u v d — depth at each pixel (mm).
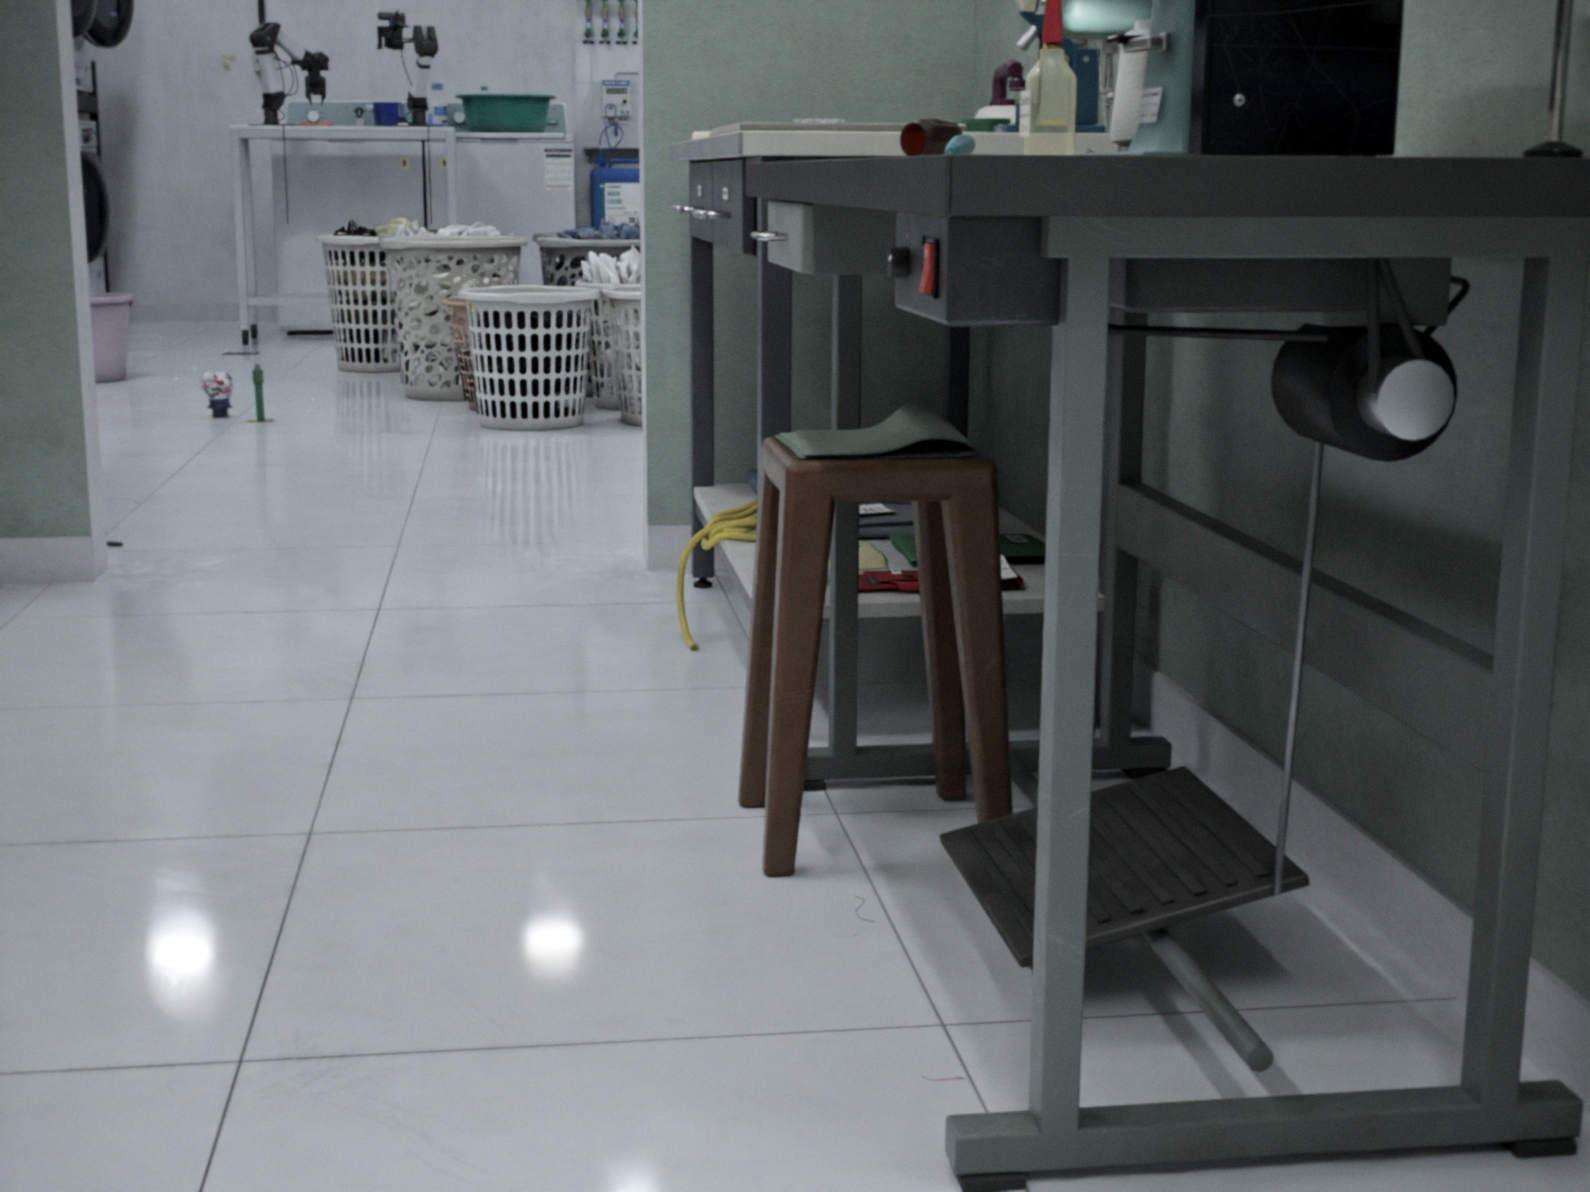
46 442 3692
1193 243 1388
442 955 1965
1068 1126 1513
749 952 1976
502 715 2835
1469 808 1857
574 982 1901
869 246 2057
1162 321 2706
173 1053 1744
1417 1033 1796
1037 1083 1517
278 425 6068
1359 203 1343
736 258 3790
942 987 1893
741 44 3712
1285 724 2302
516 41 10204
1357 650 1770
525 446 5626
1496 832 1524
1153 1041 1777
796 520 2131
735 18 3702
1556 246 1423
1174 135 1503
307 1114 1632
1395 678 1694
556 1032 1790
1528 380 1460
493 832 2332
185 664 3121
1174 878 1842
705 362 3623
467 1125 1615
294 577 3794
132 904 2098
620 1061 1732
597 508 4590
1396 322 1544
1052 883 1471
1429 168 1345
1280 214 1338
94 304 7170
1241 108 1428
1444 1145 1560
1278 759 2326
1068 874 1471
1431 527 1921
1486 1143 1592
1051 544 1441
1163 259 1495
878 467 2134
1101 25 1820
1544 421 1449
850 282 2375
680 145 3376
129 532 4260
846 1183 1524
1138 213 1325
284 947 1984
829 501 2133
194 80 10038
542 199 9448
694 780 2535
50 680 3019
